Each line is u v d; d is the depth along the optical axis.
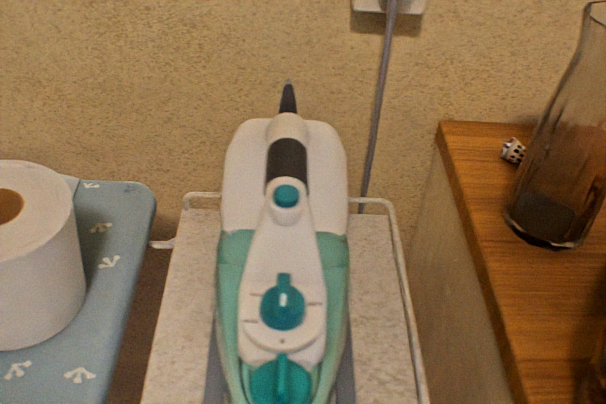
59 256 0.401
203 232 0.559
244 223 0.458
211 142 0.683
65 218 0.399
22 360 0.421
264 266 0.368
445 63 0.614
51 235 0.385
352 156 0.698
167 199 0.743
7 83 0.625
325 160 0.471
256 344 0.337
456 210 0.594
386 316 0.494
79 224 0.533
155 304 0.888
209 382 0.431
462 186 0.568
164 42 0.596
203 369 0.446
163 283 0.855
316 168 0.470
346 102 0.647
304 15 0.578
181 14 0.576
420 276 0.736
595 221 0.538
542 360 0.418
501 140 0.632
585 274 0.485
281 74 0.623
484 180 0.576
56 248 0.394
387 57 0.558
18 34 0.586
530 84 0.631
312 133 0.476
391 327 0.486
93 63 0.611
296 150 0.403
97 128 0.668
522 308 0.454
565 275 0.483
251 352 0.343
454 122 0.654
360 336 0.477
